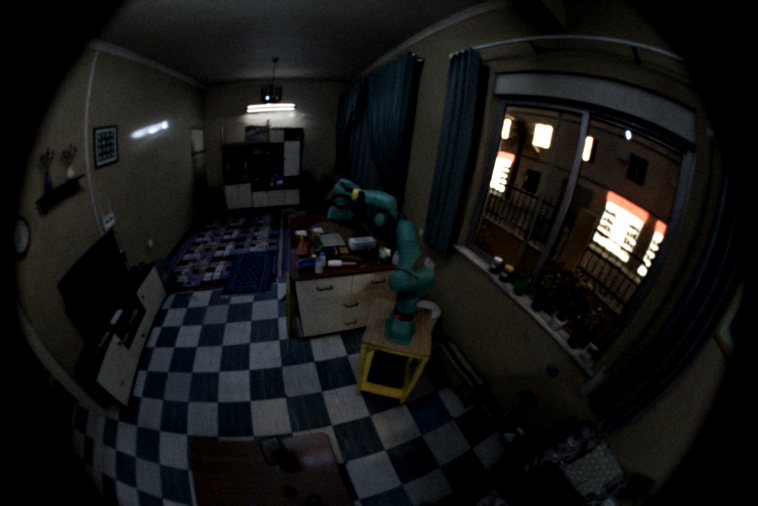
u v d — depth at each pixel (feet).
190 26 1.903
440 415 4.486
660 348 0.841
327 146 15.874
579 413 2.189
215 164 12.782
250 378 4.594
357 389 4.673
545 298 3.555
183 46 2.813
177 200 8.649
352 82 12.482
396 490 2.759
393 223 3.396
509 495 1.637
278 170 15.330
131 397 2.328
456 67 3.520
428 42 4.826
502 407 4.167
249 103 11.416
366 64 8.849
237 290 7.376
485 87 3.674
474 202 5.178
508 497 1.624
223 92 9.921
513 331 4.093
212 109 10.276
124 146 3.224
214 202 13.766
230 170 12.964
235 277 7.986
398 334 3.623
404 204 8.217
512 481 2.004
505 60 2.845
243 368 4.785
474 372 5.036
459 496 2.020
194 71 5.506
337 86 13.236
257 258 9.442
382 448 3.669
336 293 5.497
